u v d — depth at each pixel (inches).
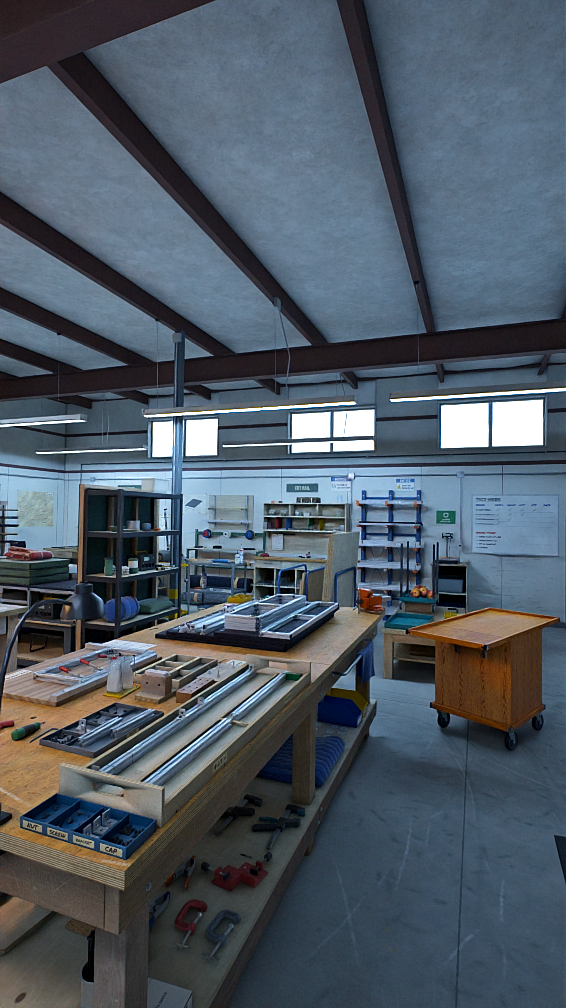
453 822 105.42
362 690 144.87
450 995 67.07
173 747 59.26
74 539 424.86
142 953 47.09
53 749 59.27
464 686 145.86
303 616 122.12
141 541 229.17
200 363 282.89
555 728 153.74
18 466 387.11
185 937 63.56
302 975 69.69
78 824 44.62
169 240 172.13
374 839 99.47
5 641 144.09
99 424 419.62
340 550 216.77
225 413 378.78
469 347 233.19
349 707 135.52
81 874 40.70
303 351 261.65
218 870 74.72
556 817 107.70
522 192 143.69
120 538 187.00
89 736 60.29
